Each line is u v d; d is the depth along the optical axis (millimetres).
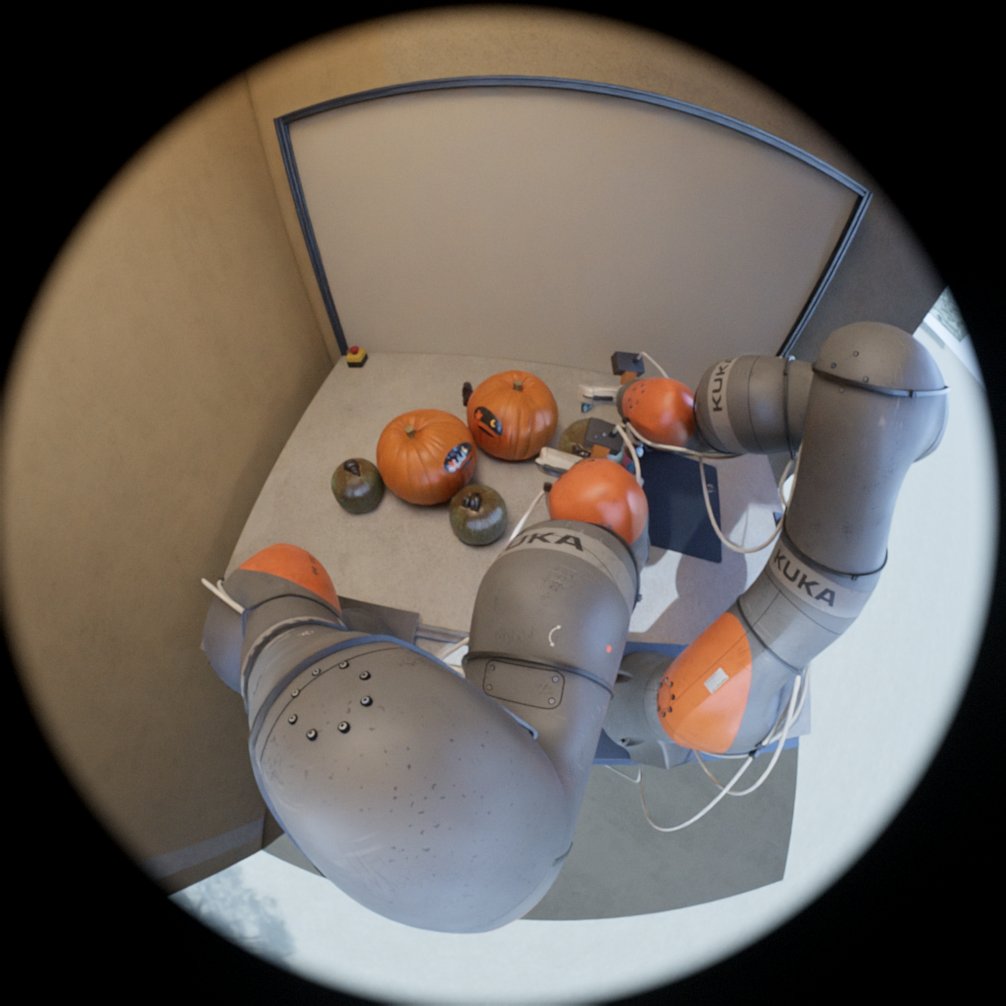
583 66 408
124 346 469
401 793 84
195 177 442
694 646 380
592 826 1051
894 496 170
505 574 256
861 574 208
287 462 1076
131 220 344
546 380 1264
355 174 711
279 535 938
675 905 782
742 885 769
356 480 887
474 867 80
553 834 111
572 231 839
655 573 886
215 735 829
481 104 523
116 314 417
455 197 786
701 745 333
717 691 314
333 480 898
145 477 616
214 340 762
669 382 502
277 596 321
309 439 1126
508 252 938
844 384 175
